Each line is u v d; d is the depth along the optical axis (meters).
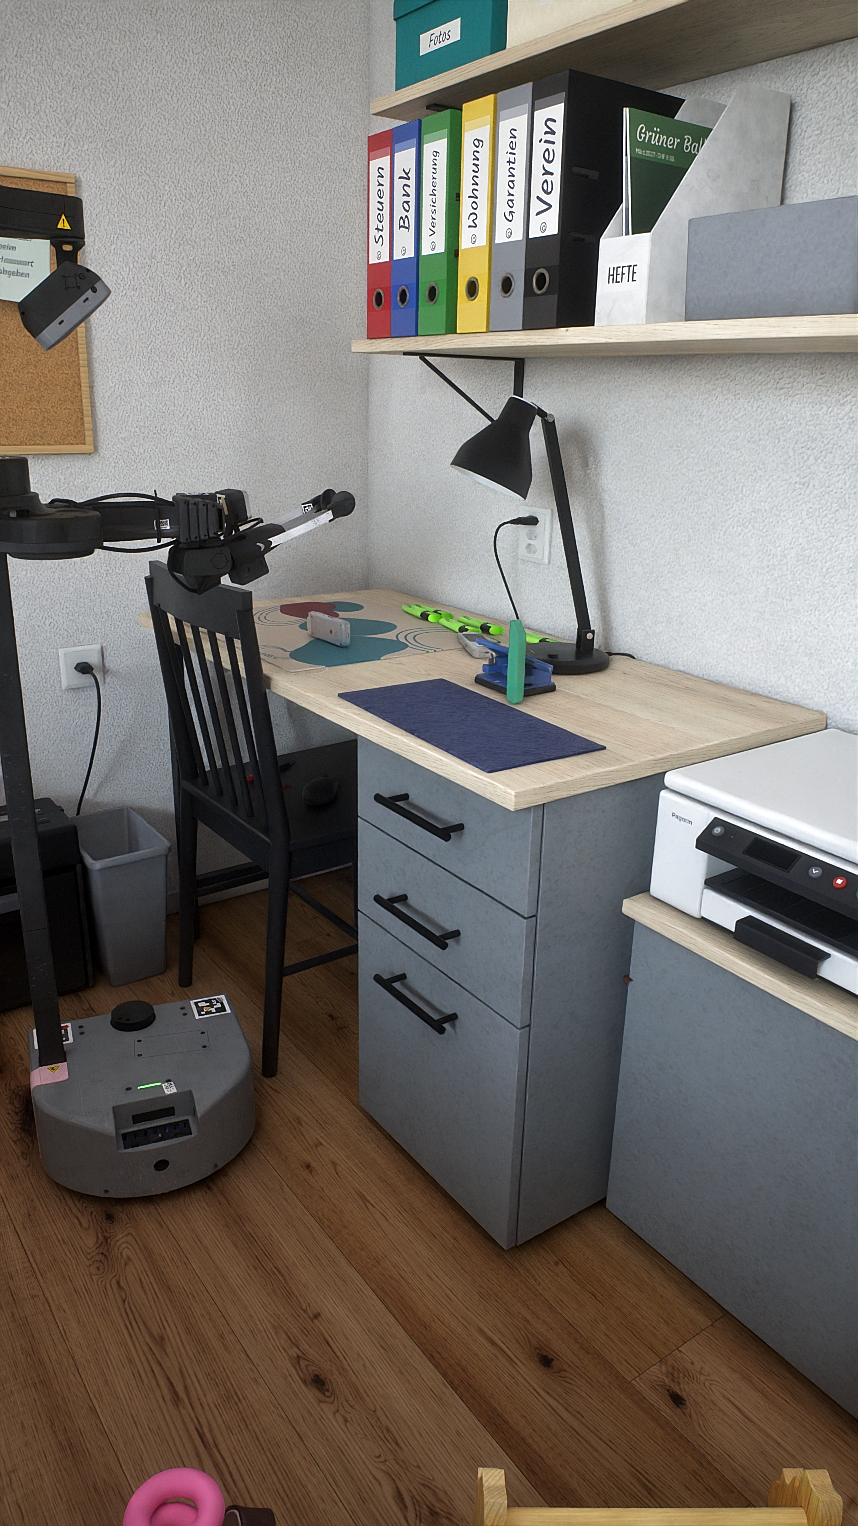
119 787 2.302
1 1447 1.191
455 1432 1.228
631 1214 1.469
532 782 1.222
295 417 2.292
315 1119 1.769
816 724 1.512
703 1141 1.324
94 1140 1.512
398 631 1.974
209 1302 1.401
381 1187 1.618
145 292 2.030
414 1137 1.622
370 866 1.581
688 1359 1.330
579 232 1.483
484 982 1.383
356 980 2.196
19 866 1.510
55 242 1.353
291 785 1.999
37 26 1.789
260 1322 1.372
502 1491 0.852
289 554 2.380
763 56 1.401
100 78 1.872
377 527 2.447
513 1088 1.371
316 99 2.112
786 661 1.584
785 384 1.498
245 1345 1.337
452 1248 1.503
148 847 2.201
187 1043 1.696
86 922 2.086
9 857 1.949
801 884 1.105
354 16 2.106
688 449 1.663
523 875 1.271
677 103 1.439
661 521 1.737
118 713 2.251
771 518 1.560
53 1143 1.545
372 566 2.496
